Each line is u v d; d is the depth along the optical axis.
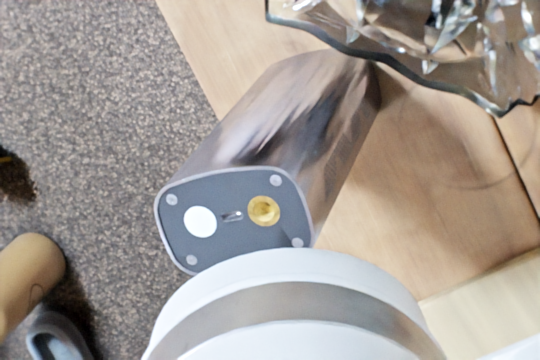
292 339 0.189
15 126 1.418
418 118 0.487
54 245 1.474
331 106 0.412
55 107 1.387
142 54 1.316
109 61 1.334
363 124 0.445
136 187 1.405
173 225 0.373
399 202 0.509
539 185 0.485
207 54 0.504
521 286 0.499
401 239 0.517
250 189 0.358
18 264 1.402
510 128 0.477
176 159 1.368
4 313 1.330
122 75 1.337
